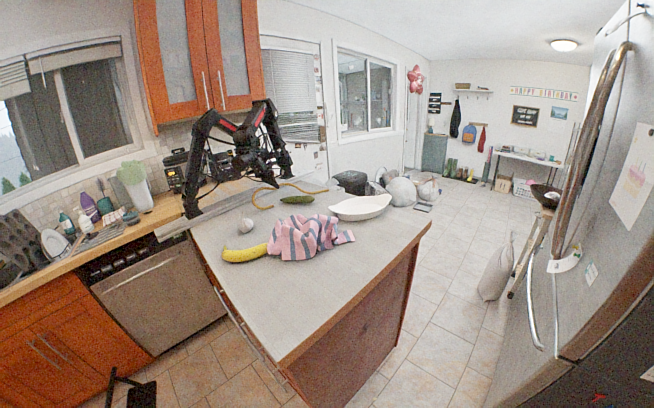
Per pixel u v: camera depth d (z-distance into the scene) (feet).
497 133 10.915
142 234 2.549
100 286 2.199
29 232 1.721
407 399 2.910
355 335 2.056
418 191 10.189
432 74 12.026
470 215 8.559
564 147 8.415
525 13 3.859
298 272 1.672
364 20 6.189
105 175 3.013
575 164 1.761
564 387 1.284
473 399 2.699
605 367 0.959
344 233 2.106
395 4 4.906
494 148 11.413
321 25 5.609
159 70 2.581
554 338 1.508
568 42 4.426
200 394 2.875
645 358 0.684
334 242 1.972
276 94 5.422
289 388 3.169
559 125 8.190
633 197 0.873
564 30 3.911
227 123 2.569
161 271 2.997
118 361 2.483
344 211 2.574
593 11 2.394
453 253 6.359
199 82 3.193
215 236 2.226
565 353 1.242
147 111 3.313
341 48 6.689
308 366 1.541
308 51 5.560
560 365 1.294
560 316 1.577
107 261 2.250
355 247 1.945
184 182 2.399
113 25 2.075
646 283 0.688
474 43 7.428
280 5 4.421
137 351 2.767
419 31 6.984
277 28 4.693
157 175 3.903
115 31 2.143
